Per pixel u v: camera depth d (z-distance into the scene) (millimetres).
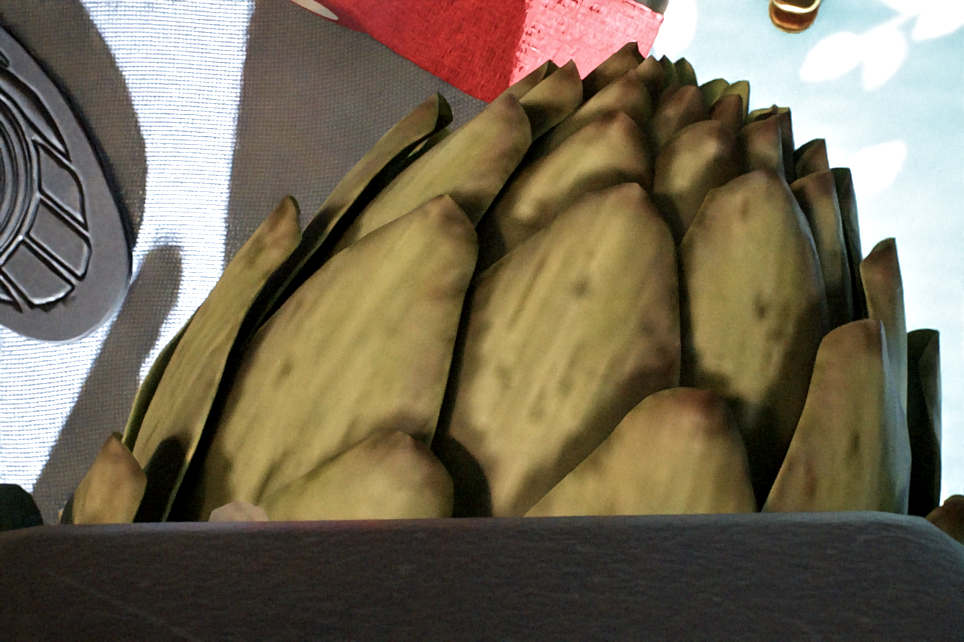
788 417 133
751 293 131
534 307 129
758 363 131
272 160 541
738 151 138
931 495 152
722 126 136
